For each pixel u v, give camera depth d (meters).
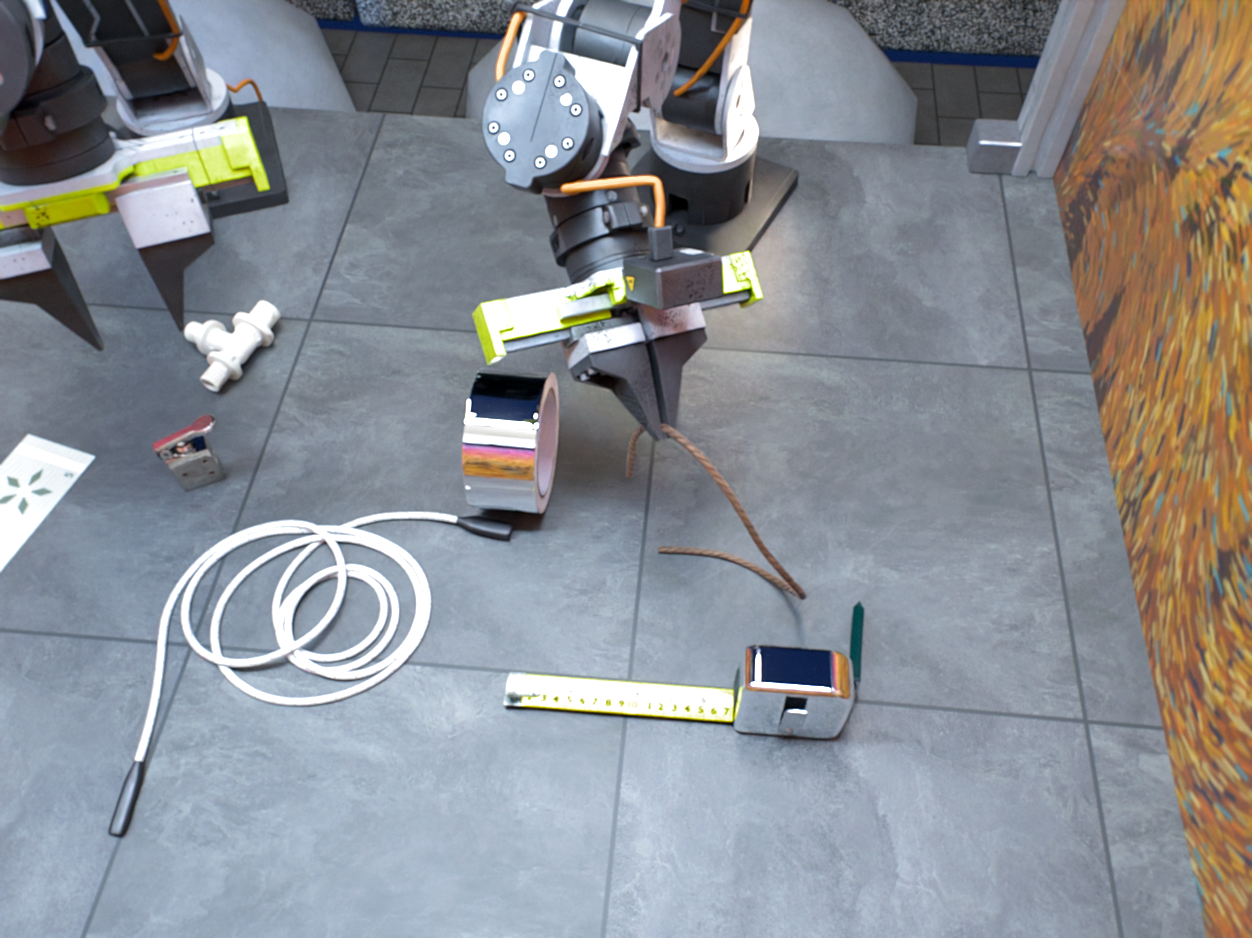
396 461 0.810
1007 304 0.904
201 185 0.541
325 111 1.052
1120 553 0.764
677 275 0.555
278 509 0.785
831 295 0.910
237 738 0.685
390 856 0.642
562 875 0.636
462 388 0.851
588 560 0.760
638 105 0.605
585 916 0.623
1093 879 0.636
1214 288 0.665
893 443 0.820
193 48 0.896
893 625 0.731
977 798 0.663
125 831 0.648
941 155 1.016
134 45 0.824
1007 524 0.778
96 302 0.904
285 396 0.846
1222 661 0.621
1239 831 0.591
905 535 0.773
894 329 0.888
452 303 0.904
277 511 0.784
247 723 0.690
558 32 0.618
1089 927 0.621
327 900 0.628
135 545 0.767
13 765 0.675
